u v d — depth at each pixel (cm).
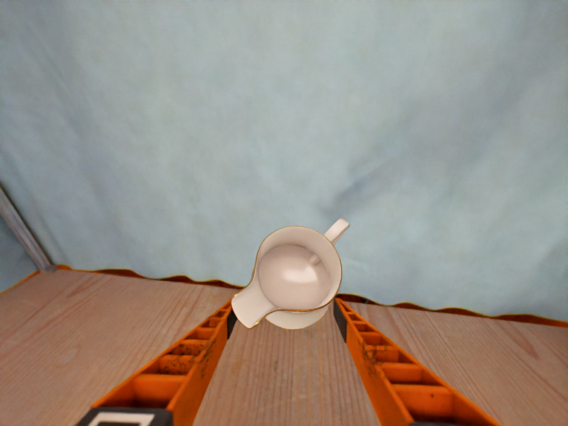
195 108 38.2
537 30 27.5
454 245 42.7
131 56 35.6
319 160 37.9
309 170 39.1
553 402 34.5
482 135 33.5
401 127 35.2
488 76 29.5
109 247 58.4
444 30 29.1
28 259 58.8
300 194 41.8
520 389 36.1
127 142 41.6
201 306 50.5
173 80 35.9
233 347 41.5
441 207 39.3
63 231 55.0
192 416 7.6
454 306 51.4
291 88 34.4
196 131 40.1
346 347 41.9
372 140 36.1
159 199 48.5
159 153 43.0
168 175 44.7
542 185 36.1
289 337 43.6
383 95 32.8
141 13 31.9
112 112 38.9
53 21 34.0
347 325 11.6
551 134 31.8
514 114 31.8
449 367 39.0
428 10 28.2
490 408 33.5
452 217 40.7
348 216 43.2
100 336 43.1
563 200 36.2
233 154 40.0
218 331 10.6
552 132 31.7
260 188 43.9
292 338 43.4
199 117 38.8
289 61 32.8
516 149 33.3
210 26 31.7
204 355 8.8
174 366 8.5
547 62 28.7
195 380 7.9
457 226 41.1
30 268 59.3
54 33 34.9
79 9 32.2
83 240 56.5
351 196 40.9
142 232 51.4
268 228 48.3
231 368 38.0
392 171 38.8
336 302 14.0
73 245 57.1
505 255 43.0
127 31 33.9
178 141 40.5
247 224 47.6
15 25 35.7
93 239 57.0
